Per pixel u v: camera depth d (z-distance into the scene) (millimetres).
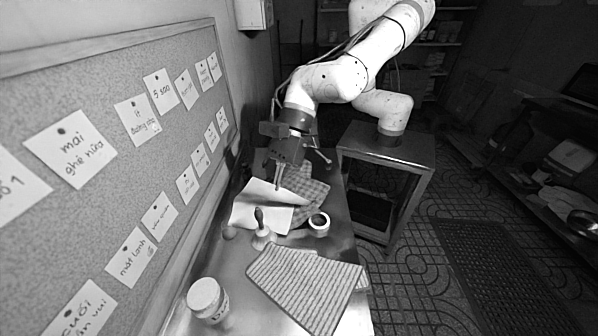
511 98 2231
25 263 221
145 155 386
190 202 541
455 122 2875
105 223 309
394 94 975
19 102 215
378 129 1075
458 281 1296
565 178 1598
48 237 240
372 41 530
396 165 1005
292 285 551
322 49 3315
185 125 516
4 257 205
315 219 719
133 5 372
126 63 344
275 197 640
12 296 211
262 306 516
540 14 1961
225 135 778
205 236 618
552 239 1513
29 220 224
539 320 1134
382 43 538
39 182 229
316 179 881
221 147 741
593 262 1185
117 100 328
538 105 1425
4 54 201
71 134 262
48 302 241
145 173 387
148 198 395
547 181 1643
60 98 251
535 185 1644
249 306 516
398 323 1132
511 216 1676
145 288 388
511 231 1569
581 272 1329
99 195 300
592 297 1218
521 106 2128
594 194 1589
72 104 264
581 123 1203
